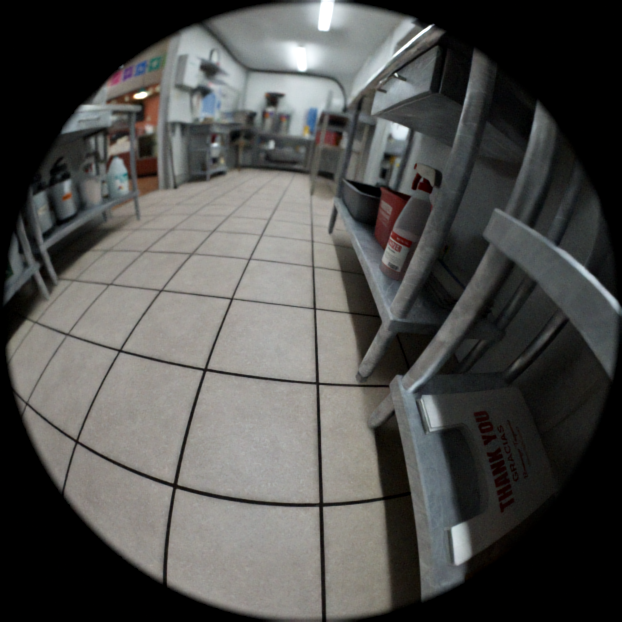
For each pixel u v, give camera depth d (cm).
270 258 103.7
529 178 12.5
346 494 36.0
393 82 36.8
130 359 49.1
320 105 348.6
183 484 31.0
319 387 56.5
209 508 28.9
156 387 45.8
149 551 16.8
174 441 37.5
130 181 278.4
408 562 22.8
